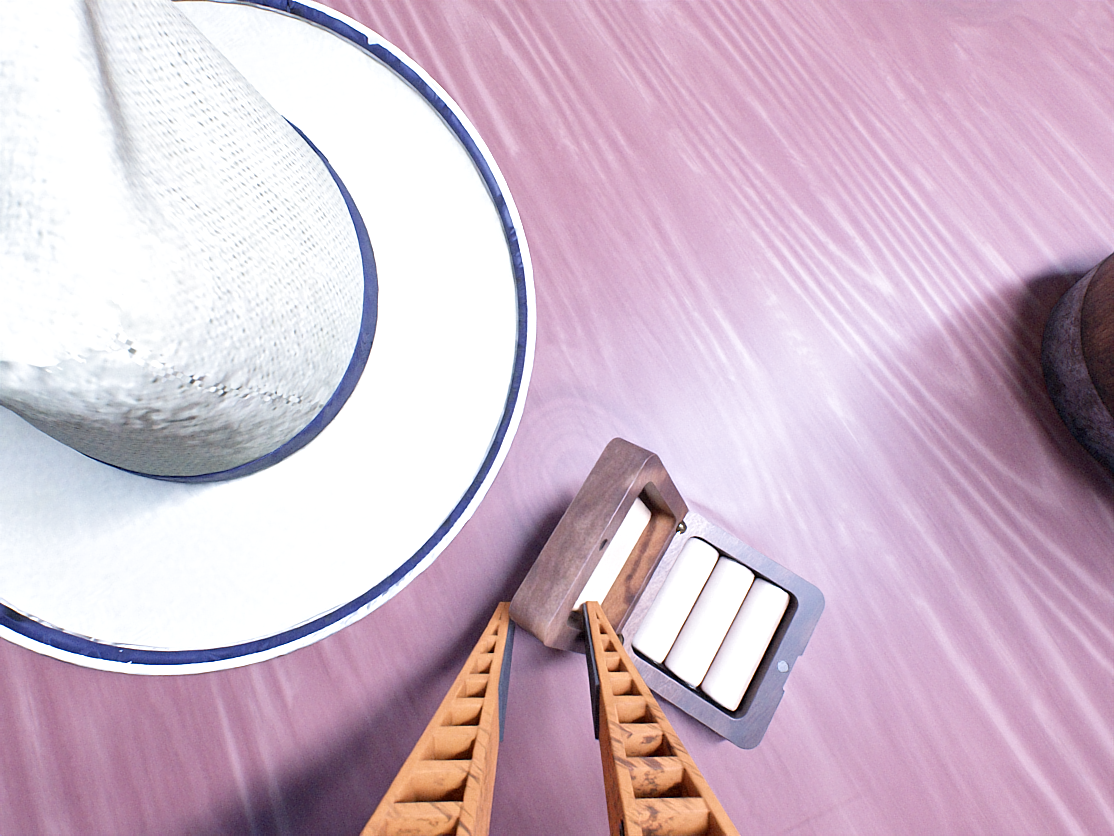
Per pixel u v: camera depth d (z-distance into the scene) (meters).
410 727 0.194
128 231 0.122
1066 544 0.209
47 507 0.213
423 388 0.225
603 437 0.220
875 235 0.242
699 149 0.254
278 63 0.266
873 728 0.194
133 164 0.131
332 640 0.201
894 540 0.210
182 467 0.185
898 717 0.195
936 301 0.235
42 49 0.117
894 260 0.239
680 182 0.249
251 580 0.206
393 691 0.197
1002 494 0.214
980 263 0.239
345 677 0.198
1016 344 0.230
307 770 0.191
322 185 0.212
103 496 0.213
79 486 0.214
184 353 0.135
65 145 0.116
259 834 0.186
